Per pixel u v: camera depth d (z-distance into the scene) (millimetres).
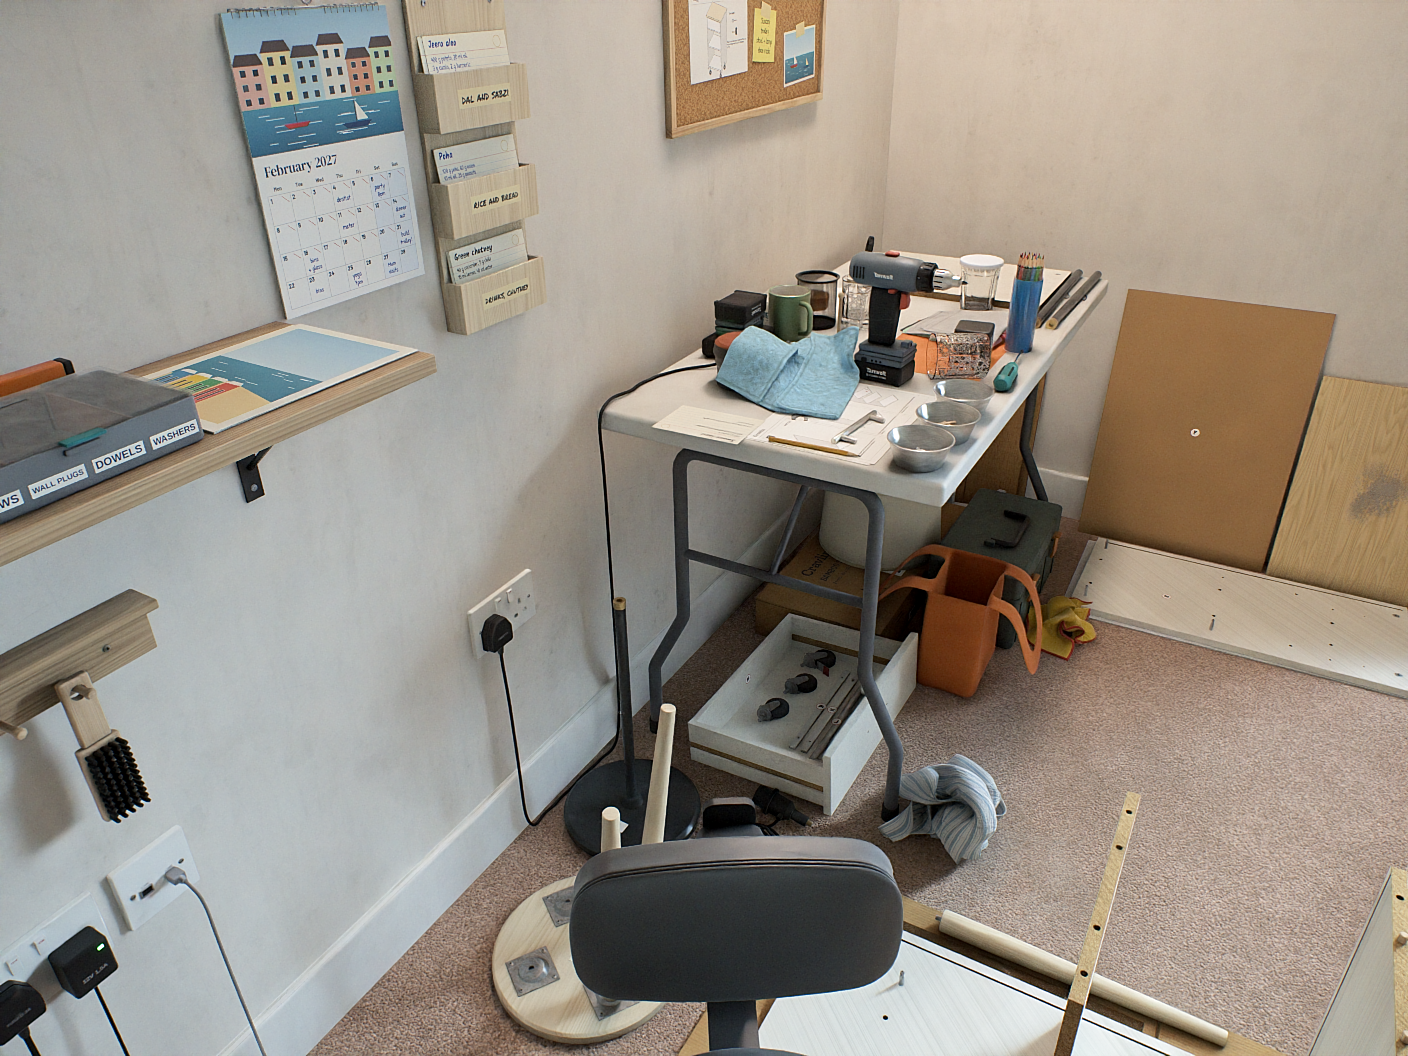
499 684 1678
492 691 1666
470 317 1359
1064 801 1869
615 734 2046
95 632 987
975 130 2521
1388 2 2026
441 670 1538
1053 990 1519
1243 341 2409
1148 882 1702
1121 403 2590
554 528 1712
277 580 1224
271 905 1342
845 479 1494
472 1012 1506
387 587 1393
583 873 791
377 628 1395
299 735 1315
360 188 1187
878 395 1711
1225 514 2550
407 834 1558
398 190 1238
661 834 1522
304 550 1250
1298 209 2252
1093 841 1783
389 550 1380
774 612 2292
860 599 1658
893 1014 1470
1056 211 2507
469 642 1582
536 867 1747
